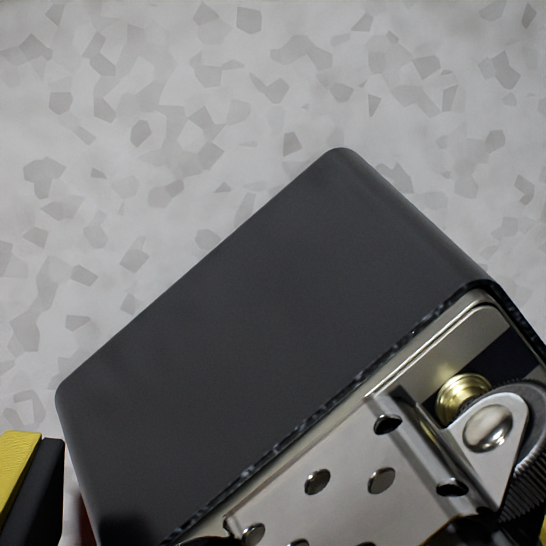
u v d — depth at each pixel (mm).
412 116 135
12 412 134
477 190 140
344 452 99
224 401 112
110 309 133
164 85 127
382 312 107
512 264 144
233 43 127
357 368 103
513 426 94
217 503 103
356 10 129
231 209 133
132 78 126
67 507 140
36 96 124
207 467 107
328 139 133
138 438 116
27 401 134
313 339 110
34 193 127
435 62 133
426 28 132
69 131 126
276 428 105
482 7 133
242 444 106
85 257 131
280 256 123
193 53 126
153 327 129
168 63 126
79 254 130
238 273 126
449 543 101
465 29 133
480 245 142
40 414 135
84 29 123
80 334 133
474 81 135
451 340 102
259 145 131
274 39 128
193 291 129
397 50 132
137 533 106
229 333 119
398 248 112
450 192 139
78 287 132
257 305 119
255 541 103
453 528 102
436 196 139
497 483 91
